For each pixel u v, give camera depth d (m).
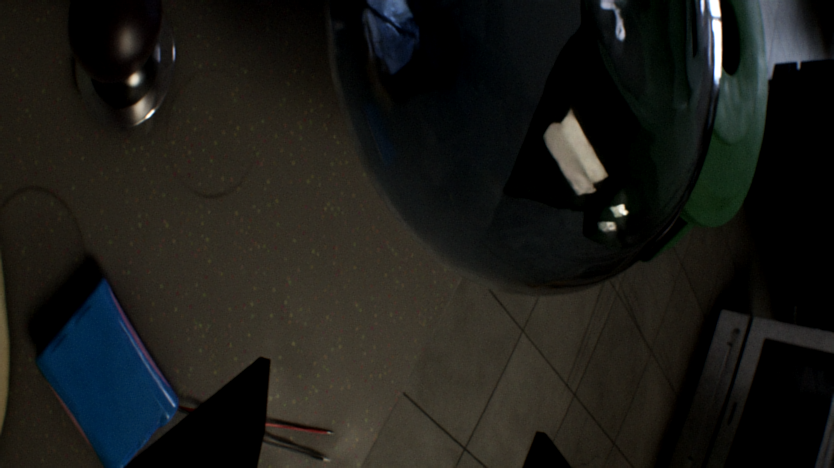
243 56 0.278
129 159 0.249
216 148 0.273
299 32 0.293
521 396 1.596
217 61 0.271
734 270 2.306
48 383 0.228
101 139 0.240
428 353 1.420
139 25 0.167
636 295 1.865
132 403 0.236
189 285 0.269
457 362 1.469
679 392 2.083
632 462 1.933
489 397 1.533
